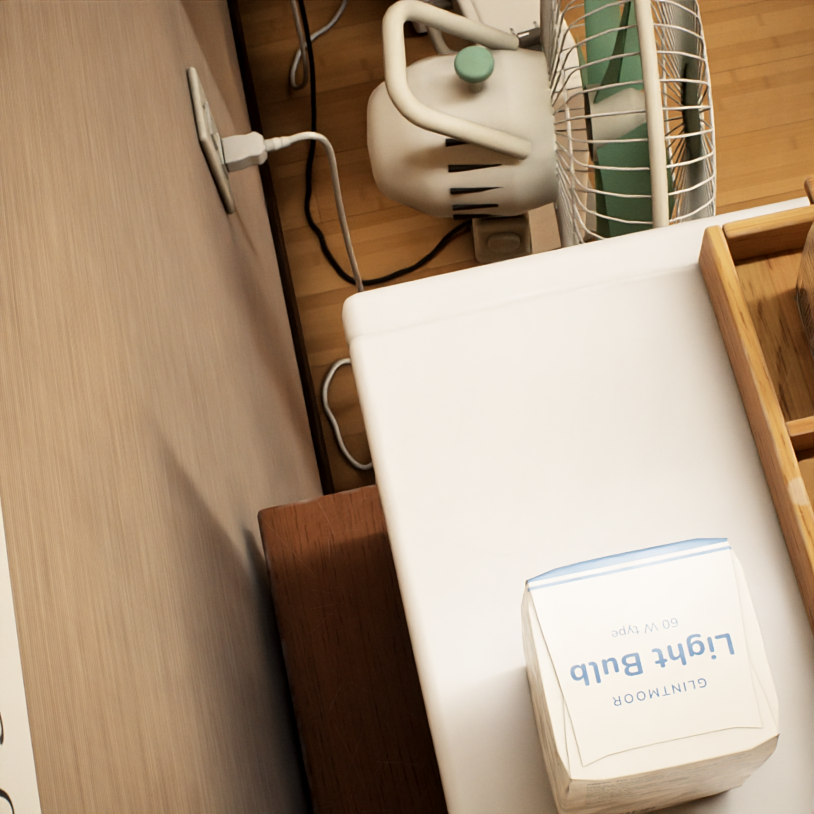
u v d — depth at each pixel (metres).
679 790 0.467
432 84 1.019
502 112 1.007
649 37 0.882
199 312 0.920
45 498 0.441
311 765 0.834
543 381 0.582
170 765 0.529
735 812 0.519
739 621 0.428
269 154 1.950
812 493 0.551
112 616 0.494
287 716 0.900
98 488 0.518
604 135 1.040
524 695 0.539
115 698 0.470
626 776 0.417
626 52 1.019
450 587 0.555
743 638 0.426
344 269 1.882
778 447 0.536
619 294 0.592
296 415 1.549
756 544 0.552
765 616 0.542
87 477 0.504
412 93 1.022
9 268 0.458
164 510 0.640
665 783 0.443
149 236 0.777
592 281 0.595
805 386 0.566
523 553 0.558
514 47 1.035
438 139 1.013
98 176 0.658
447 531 0.563
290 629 0.862
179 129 1.033
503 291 0.596
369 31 2.007
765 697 0.420
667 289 0.591
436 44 1.576
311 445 1.676
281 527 0.884
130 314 0.665
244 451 0.997
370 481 1.781
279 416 1.337
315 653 0.856
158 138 0.904
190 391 0.803
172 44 1.110
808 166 1.886
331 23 2.001
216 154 1.194
